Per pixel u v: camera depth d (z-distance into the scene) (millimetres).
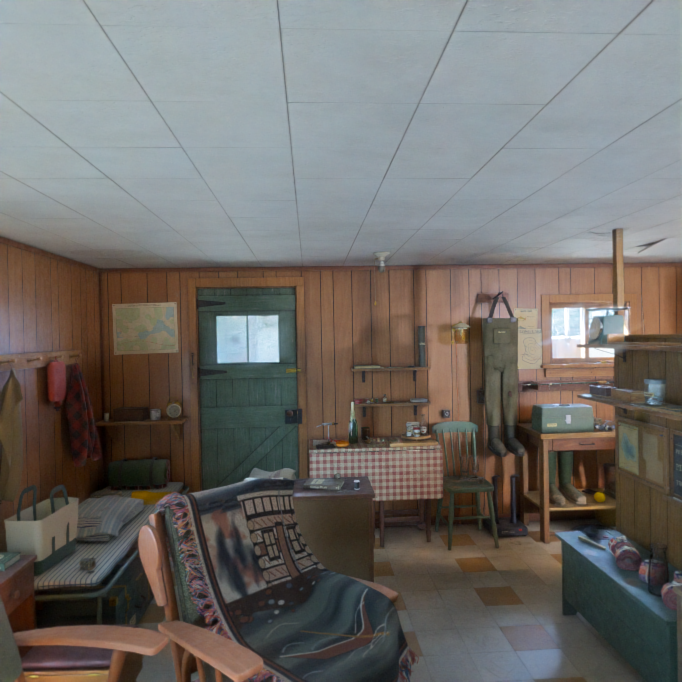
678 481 2570
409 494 4079
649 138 1645
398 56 1134
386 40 1072
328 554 2687
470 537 4273
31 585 2439
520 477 4570
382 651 1844
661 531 2721
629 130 1577
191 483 4434
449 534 4027
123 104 1340
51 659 2201
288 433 4498
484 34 1056
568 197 2348
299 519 2676
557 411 4123
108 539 3040
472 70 1200
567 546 3013
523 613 3099
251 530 2209
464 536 4295
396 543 4176
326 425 4499
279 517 2354
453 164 1863
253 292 4469
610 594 2585
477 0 949
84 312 4075
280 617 2042
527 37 1070
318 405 4493
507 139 1632
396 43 1083
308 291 4479
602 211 2635
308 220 2715
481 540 4205
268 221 2717
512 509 4379
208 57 1123
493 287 4576
